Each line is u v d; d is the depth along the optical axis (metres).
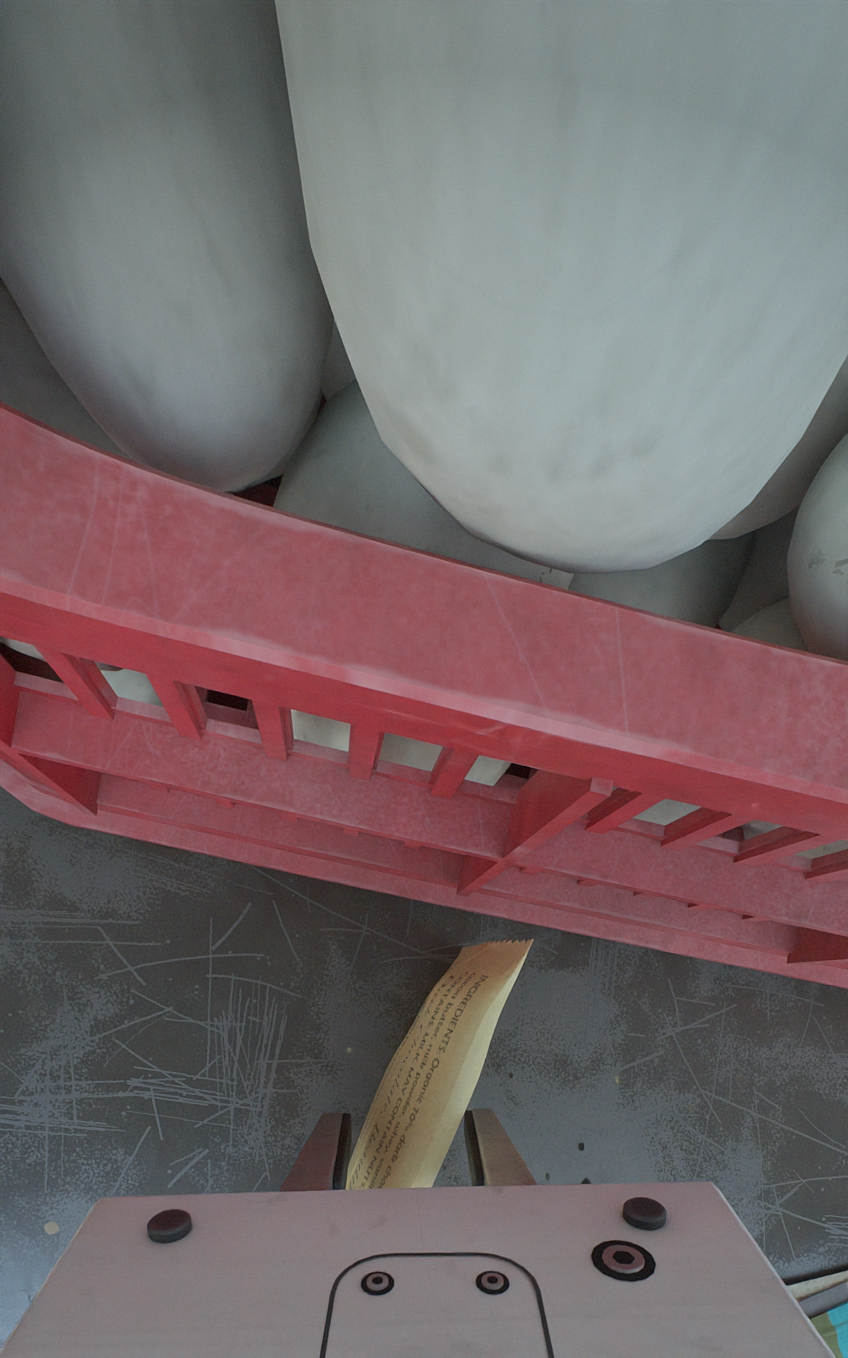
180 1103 0.225
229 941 0.225
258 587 0.078
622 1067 0.241
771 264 0.060
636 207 0.056
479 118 0.055
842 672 0.086
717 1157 0.246
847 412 0.107
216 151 0.086
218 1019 0.225
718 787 0.090
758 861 0.158
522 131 0.054
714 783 0.089
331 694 0.084
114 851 0.220
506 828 0.156
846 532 0.097
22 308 0.096
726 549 0.142
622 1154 0.242
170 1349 0.089
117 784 0.197
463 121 0.055
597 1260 0.103
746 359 0.064
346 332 0.069
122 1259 0.105
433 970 0.232
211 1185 0.227
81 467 0.075
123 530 0.076
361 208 0.060
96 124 0.083
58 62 0.083
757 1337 0.090
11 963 0.218
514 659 0.081
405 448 0.074
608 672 0.082
